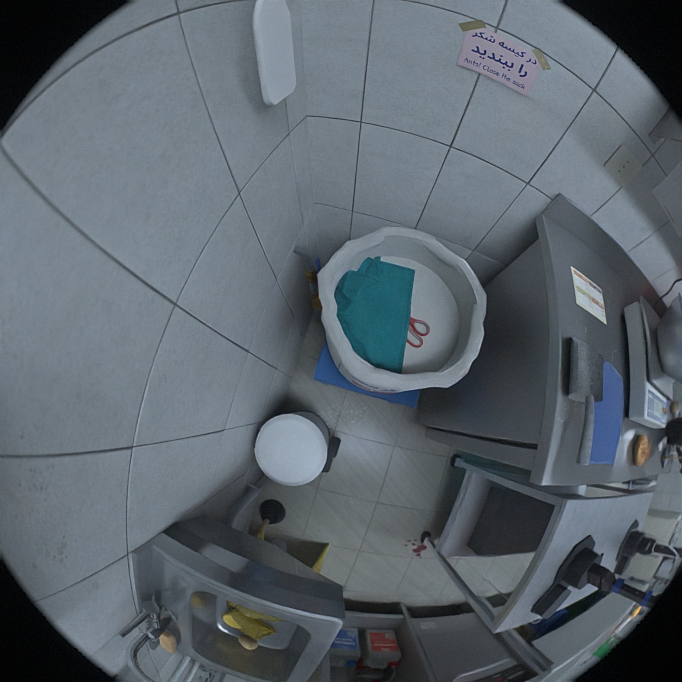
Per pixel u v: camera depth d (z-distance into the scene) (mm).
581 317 349
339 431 1102
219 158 234
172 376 294
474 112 276
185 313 293
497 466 1071
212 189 252
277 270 589
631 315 324
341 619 219
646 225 215
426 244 559
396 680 335
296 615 216
